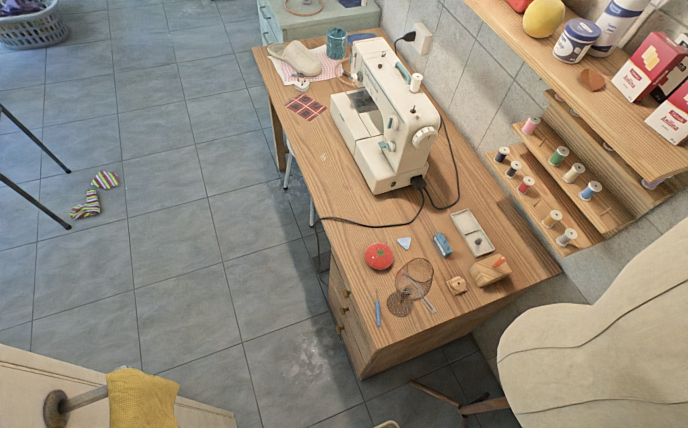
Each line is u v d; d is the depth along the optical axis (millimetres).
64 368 446
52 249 1740
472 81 1178
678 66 604
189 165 2074
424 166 1090
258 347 1569
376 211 1098
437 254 1034
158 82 2433
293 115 1294
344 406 1470
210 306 1649
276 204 1974
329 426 1428
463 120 1281
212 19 2877
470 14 1100
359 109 1202
